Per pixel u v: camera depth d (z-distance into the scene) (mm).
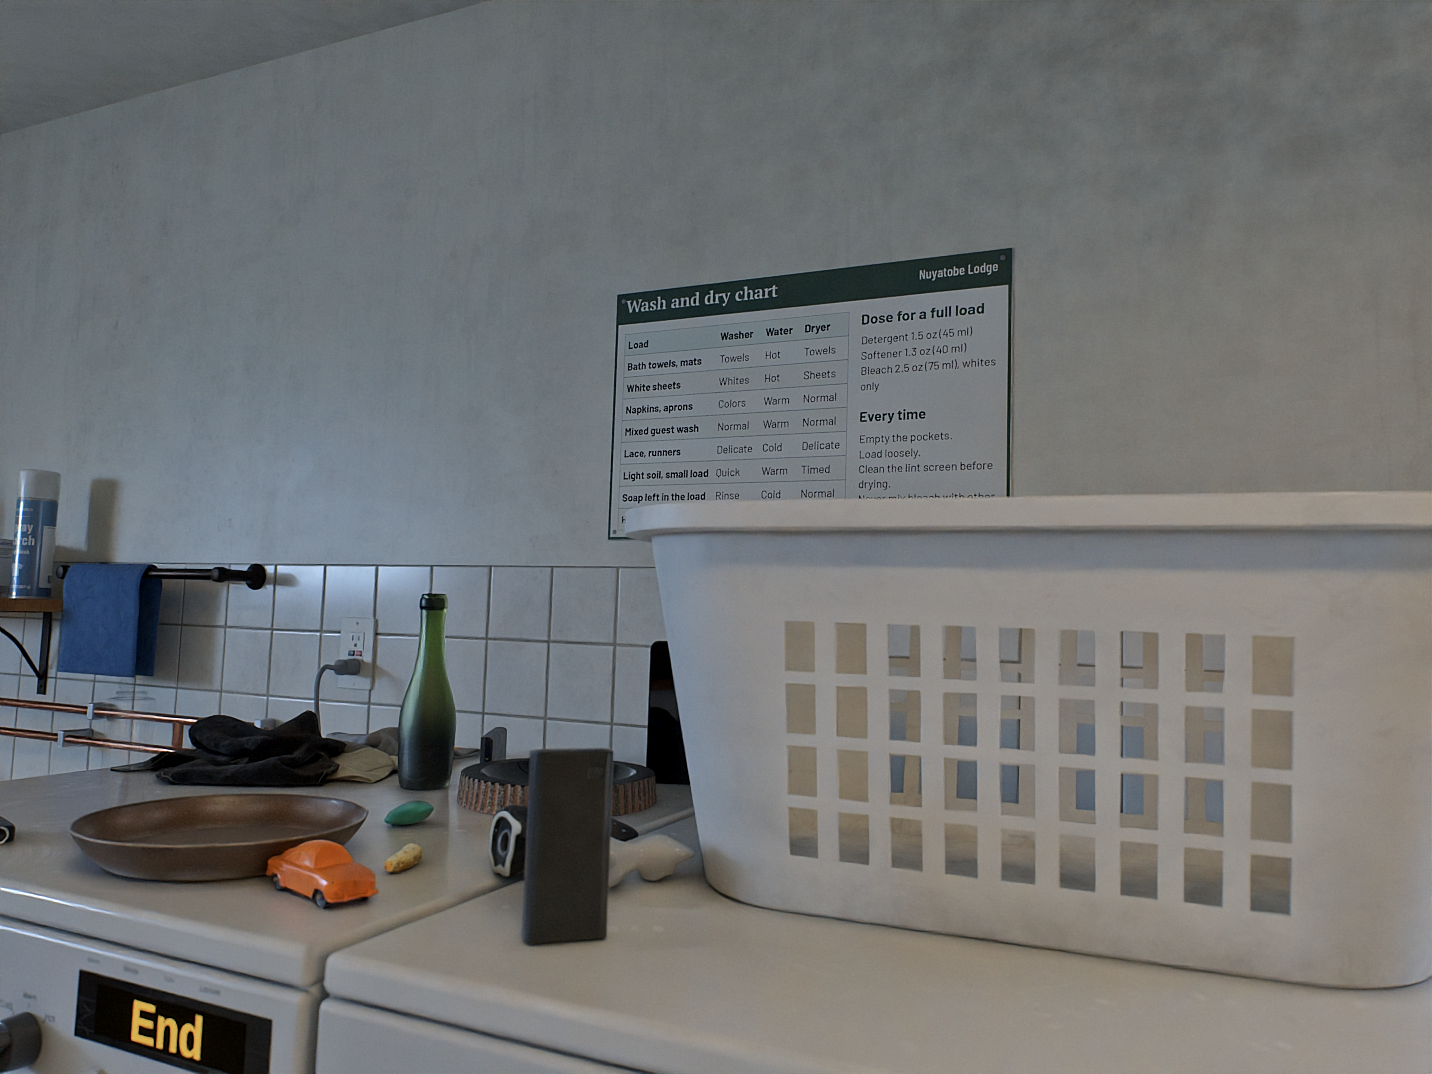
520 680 1483
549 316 1516
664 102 1464
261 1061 574
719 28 1436
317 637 1654
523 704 1478
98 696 1862
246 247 1799
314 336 1712
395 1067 536
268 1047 572
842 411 1310
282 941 584
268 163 1794
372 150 1693
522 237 1549
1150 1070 447
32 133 2091
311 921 621
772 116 1390
